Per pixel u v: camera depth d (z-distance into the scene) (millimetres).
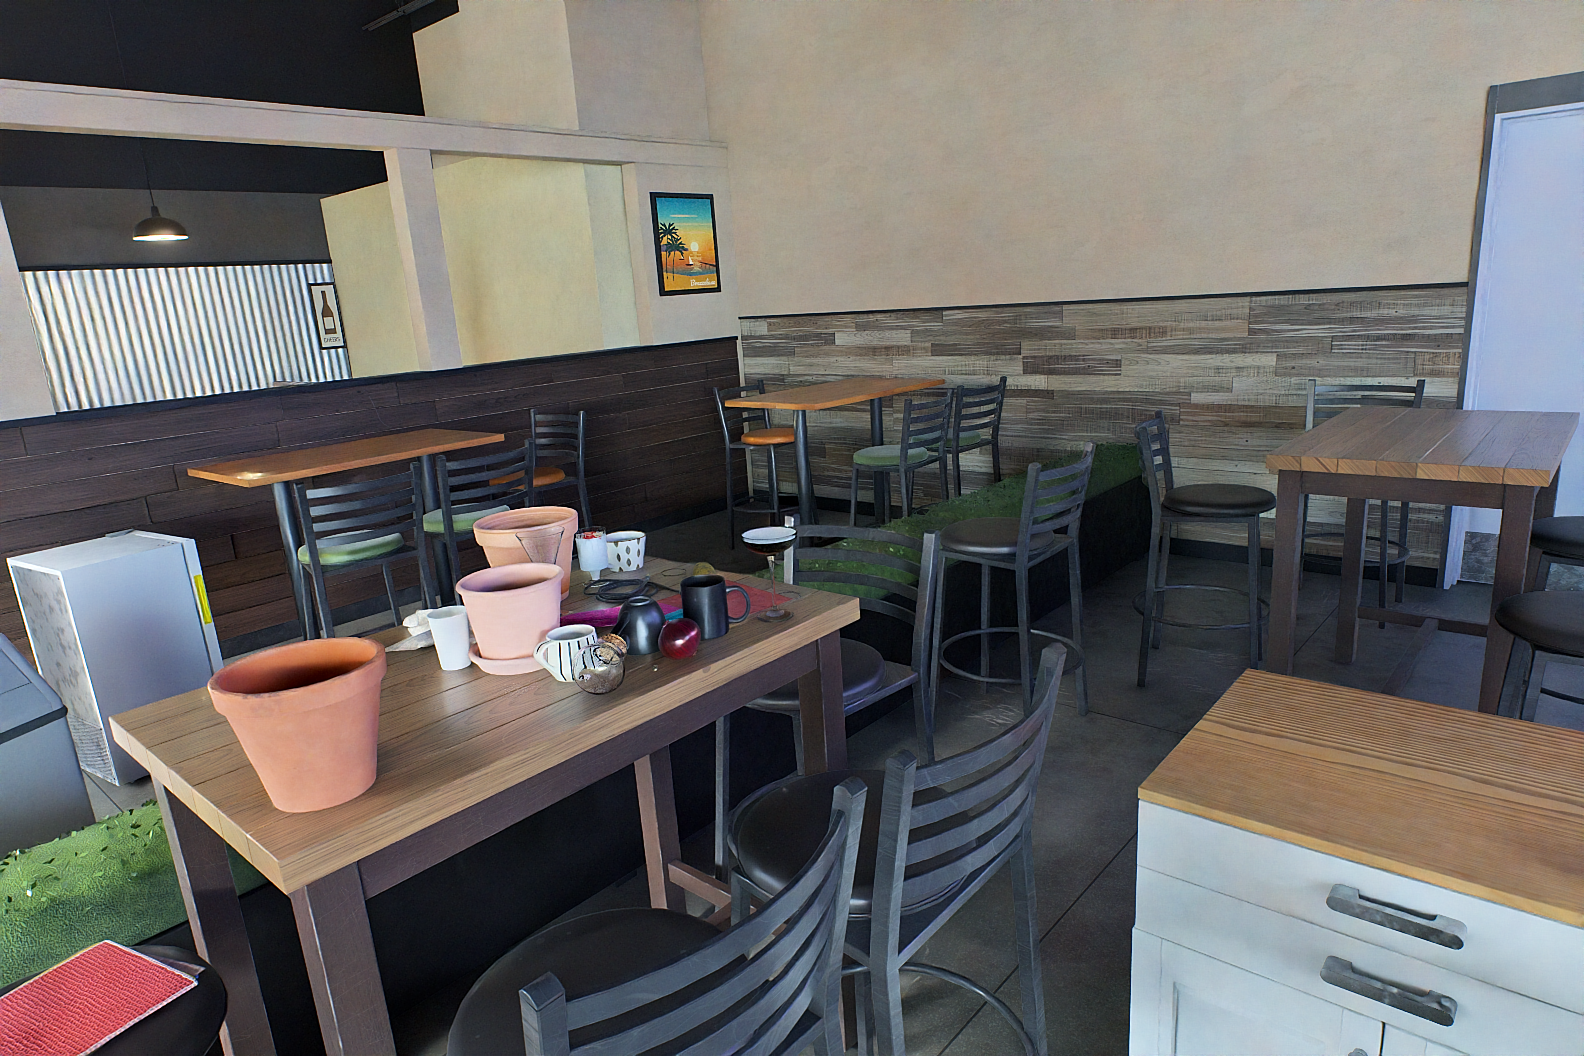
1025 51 5436
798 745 2706
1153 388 5389
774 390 7312
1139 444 3724
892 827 1250
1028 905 1667
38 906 1758
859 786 1161
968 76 5697
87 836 1963
